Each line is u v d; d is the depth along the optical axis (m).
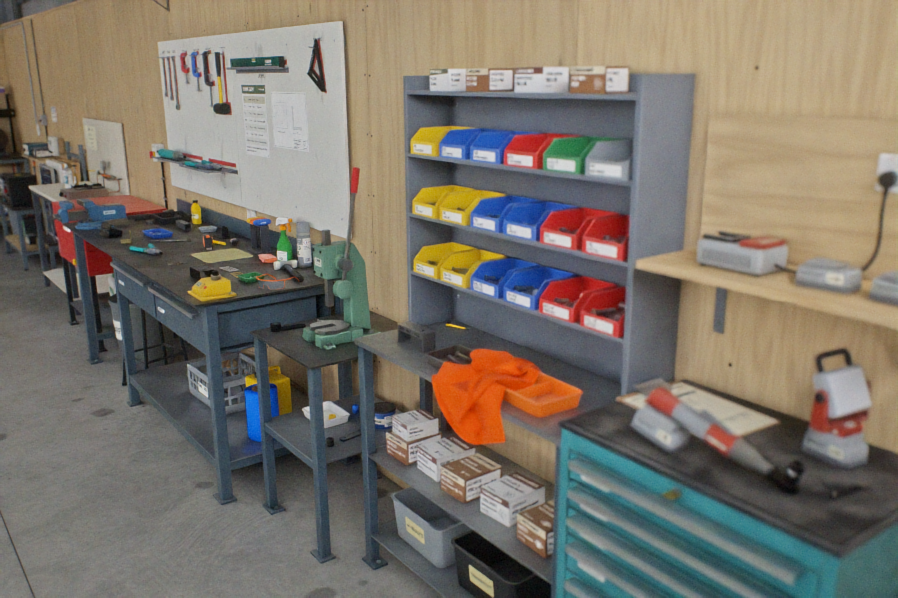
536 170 2.338
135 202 5.927
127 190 6.468
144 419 4.481
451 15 2.851
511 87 2.556
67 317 6.401
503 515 2.532
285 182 4.073
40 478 3.832
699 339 2.219
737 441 1.687
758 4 1.919
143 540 3.311
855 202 1.793
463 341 2.873
